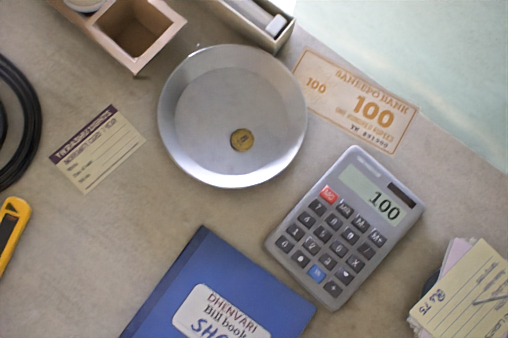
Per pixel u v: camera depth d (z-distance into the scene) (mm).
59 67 805
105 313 745
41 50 808
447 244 785
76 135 787
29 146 777
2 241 743
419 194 797
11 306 741
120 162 783
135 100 802
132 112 798
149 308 740
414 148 809
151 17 804
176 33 785
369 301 765
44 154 781
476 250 748
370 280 771
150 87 806
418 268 777
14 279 748
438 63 1219
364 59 1366
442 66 1219
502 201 801
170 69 813
